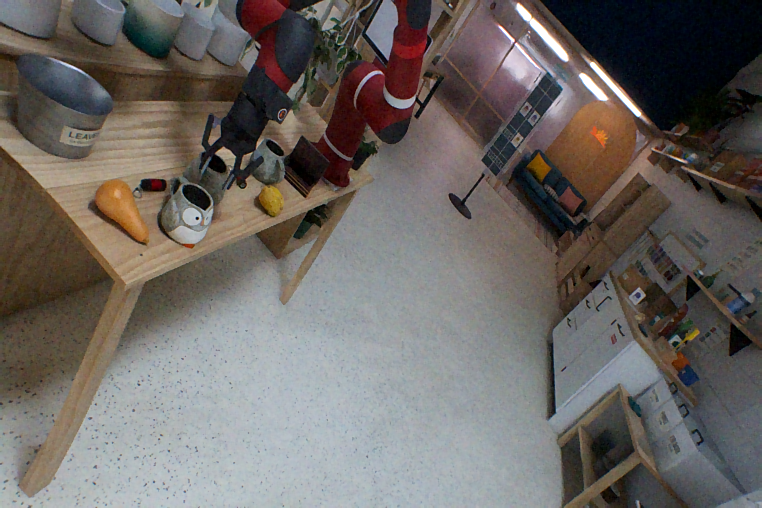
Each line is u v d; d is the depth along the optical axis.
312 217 2.617
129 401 1.469
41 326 1.437
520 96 9.711
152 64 1.232
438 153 6.811
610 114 8.878
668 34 7.355
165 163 1.110
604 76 8.104
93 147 0.979
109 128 1.050
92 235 0.838
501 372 3.517
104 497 1.266
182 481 1.428
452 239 4.735
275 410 1.841
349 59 1.646
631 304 3.861
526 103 5.080
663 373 3.148
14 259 1.273
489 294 4.447
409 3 1.117
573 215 9.269
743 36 7.114
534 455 3.058
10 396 1.285
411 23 1.150
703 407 3.055
